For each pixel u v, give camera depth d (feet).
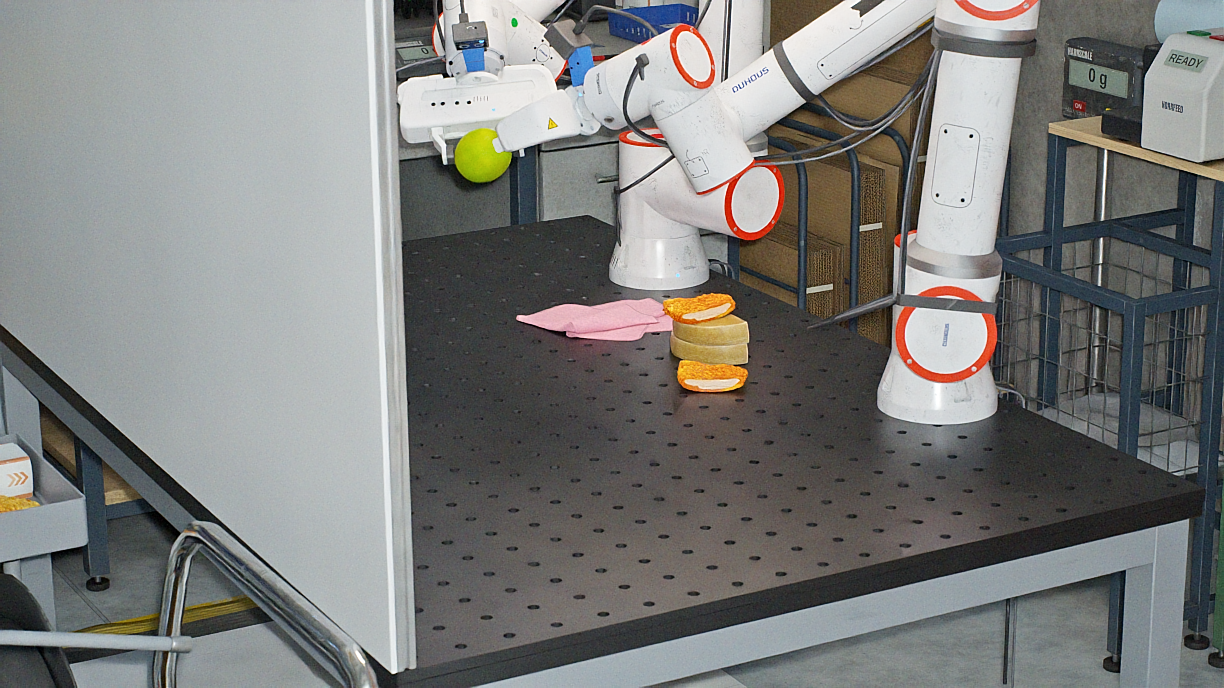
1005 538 8.858
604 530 8.923
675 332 10.859
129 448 9.998
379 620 7.794
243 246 8.387
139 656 12.581
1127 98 16.083
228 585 15.475
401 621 7.738
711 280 12.072
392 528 7.640
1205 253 14.505
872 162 17.460
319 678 12.310
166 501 9.775
